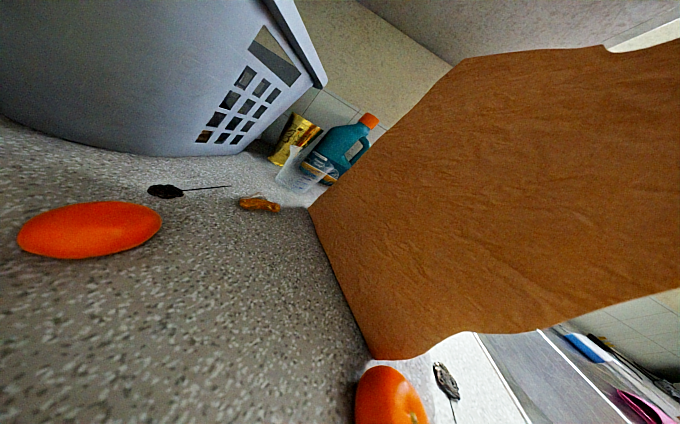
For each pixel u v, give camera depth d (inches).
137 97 5.95
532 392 13.96
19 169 4.97
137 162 7.63
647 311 23.62
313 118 21.15
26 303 3.18
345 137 17.04
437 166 6.55
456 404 5.90
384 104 19.23
